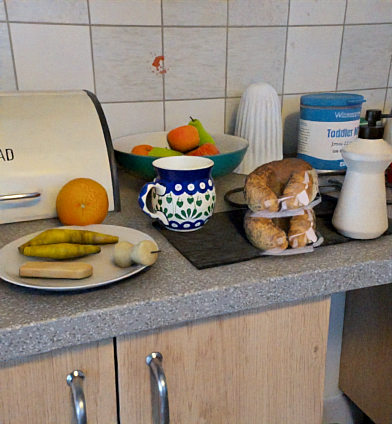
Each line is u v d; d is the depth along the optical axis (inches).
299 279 23.98
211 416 26.18
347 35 47.69
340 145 41.31
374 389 55.84
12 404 21.89
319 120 40.97
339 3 46.42
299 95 47.86
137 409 24.36
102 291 22.20
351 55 48.51
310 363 27.57
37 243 24.76
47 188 30.99
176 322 22.23
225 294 22.71
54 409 22.71
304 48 46.54
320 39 46.84
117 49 40.64
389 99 51.65
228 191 36.45
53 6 38.17
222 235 28.22
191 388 25.16
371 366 55.71
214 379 25.52
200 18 42.29
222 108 45.44
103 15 39.55
